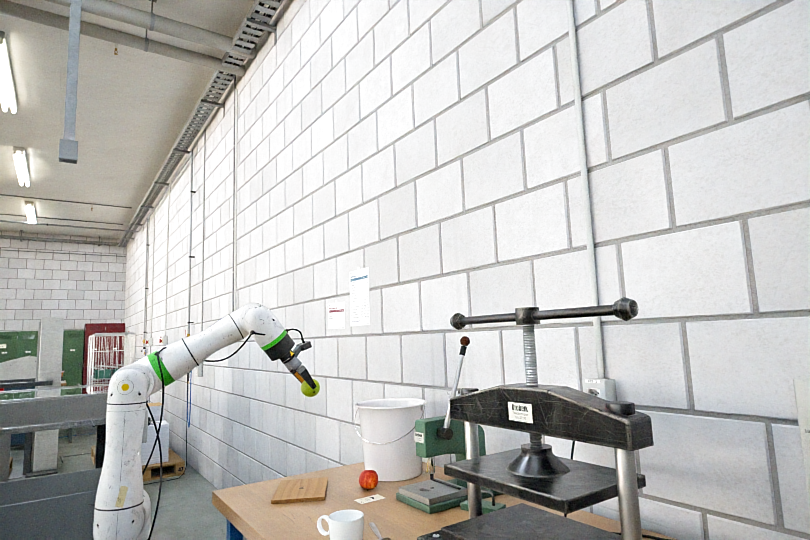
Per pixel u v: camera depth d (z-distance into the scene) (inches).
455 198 80.08
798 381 32.94
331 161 118.37
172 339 274.95
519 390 44.99
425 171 87.09
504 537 44.31
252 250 165.10
